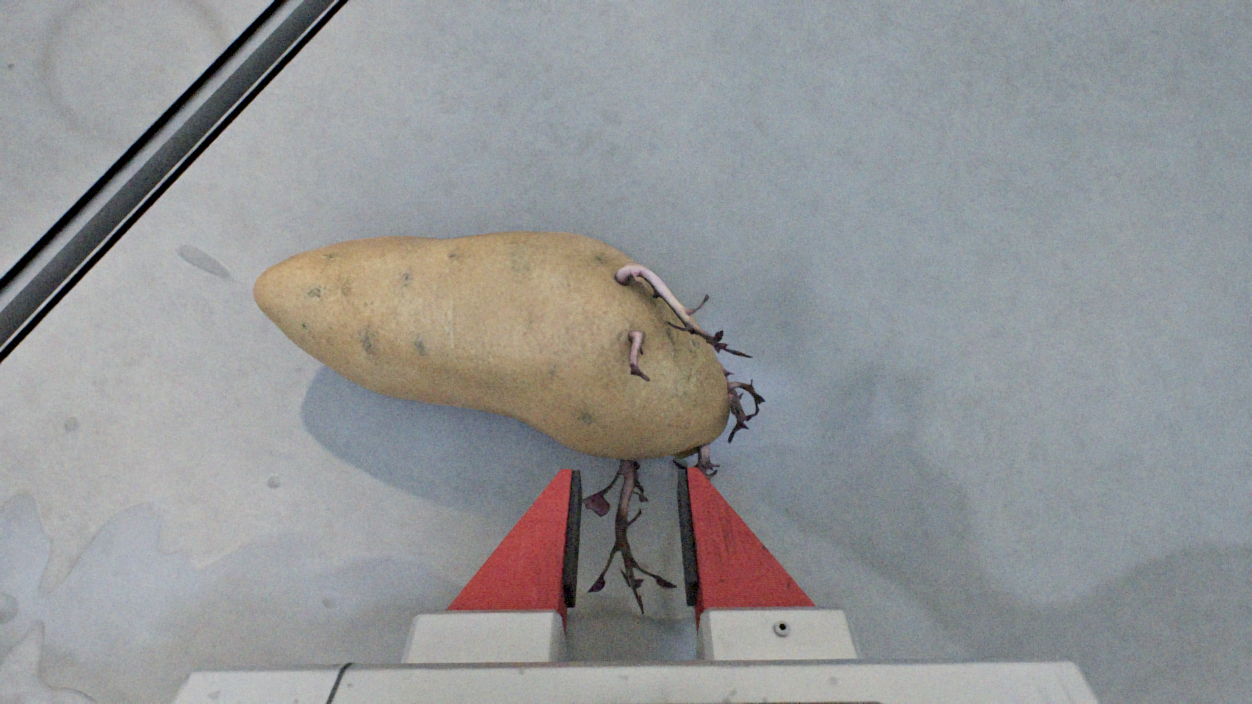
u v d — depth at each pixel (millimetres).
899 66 200
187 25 183
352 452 173
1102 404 192
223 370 173
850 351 188
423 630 107
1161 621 186
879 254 192
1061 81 204
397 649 168
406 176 183
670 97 192
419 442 175
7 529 164
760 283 188
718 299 186
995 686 83
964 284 193
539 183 186
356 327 136
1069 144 202
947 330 191
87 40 180
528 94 189
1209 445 194
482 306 132
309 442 172
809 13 200
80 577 164
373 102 185
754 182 192
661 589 175
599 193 187
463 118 186
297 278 138
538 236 138
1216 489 192
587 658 172
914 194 195
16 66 178
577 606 173
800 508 181
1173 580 188
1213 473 193
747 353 185
